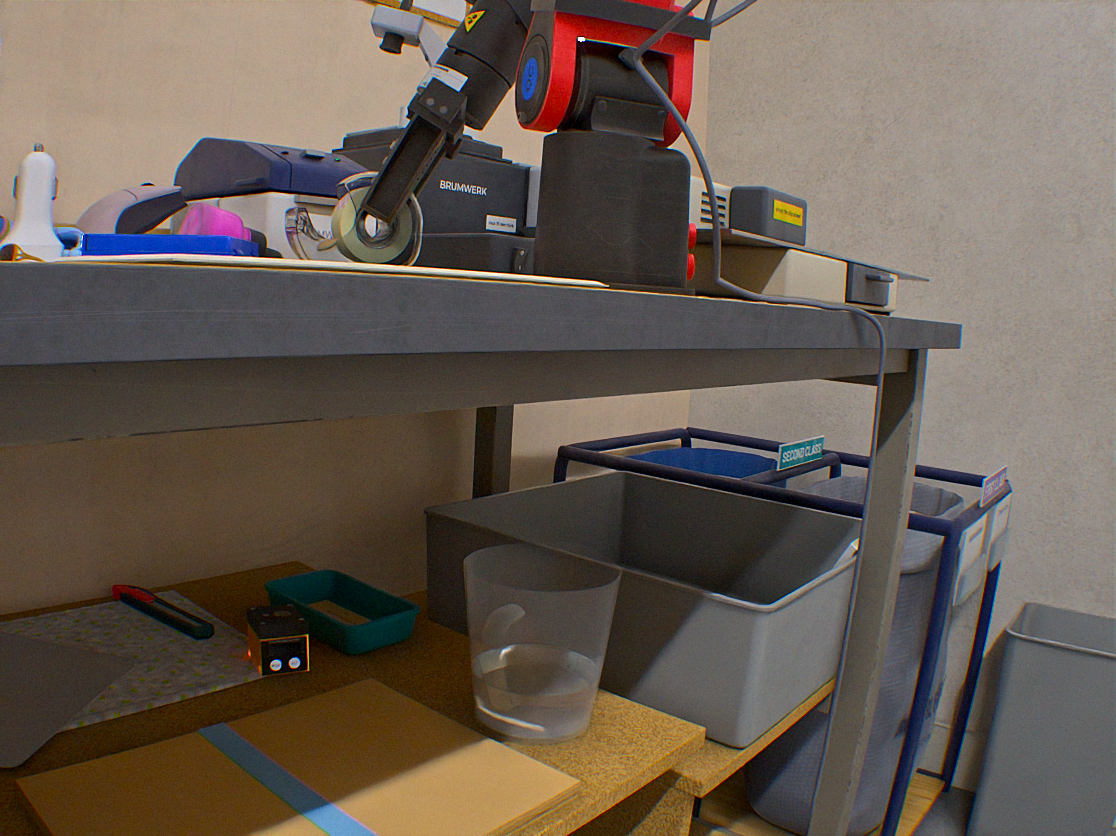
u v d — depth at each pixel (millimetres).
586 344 373
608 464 1386
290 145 1032
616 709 726
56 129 801
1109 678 1093
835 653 918
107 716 612
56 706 607
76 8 789
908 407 875
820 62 1575
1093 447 1291
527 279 367
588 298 370
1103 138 1239
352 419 1166
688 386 527
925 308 1483
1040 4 1279
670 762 656
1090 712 1113
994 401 1408
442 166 944
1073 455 1316
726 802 1369
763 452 1716
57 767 531
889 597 904
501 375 401
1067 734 1138
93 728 596
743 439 1671
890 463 891
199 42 911
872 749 1176
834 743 939
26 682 635
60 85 795
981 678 1429
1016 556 1387
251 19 957
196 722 634
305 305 264
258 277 250
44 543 850
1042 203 1324
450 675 776
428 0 1151
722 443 1776
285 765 566
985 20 1351
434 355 368
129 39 845
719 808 1350
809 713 1216
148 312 224
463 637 870
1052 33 1273
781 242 592
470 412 1336
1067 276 1306
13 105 759
